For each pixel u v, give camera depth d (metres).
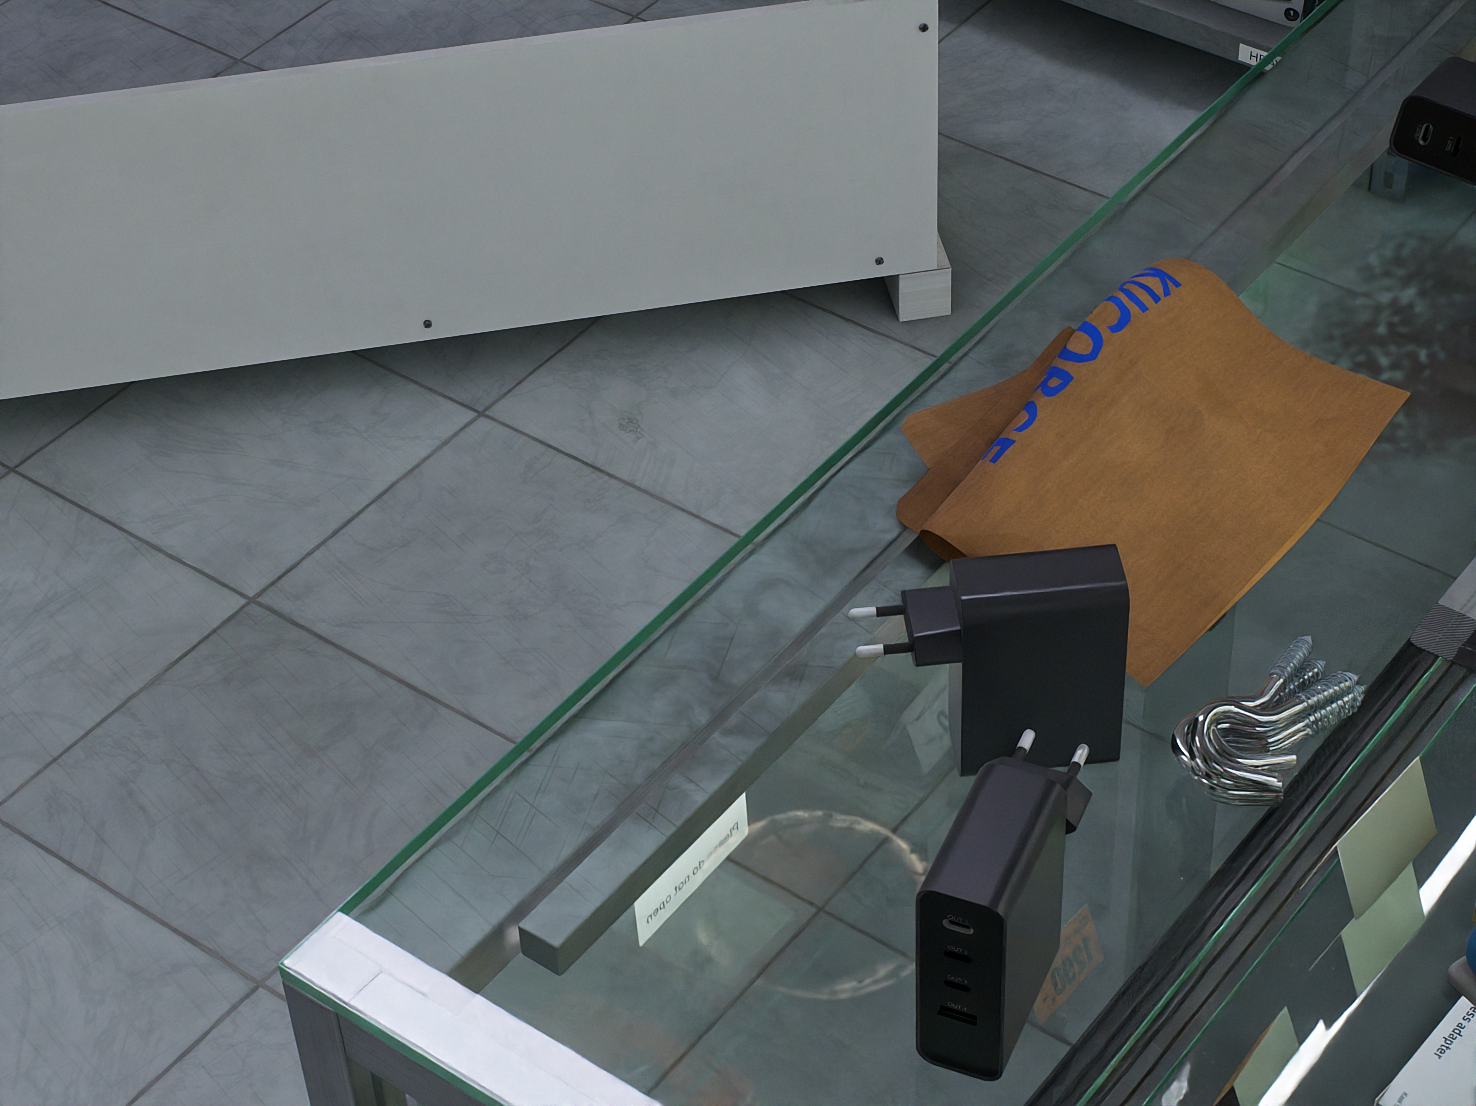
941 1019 0.931
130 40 3.179
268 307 2.628
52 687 2.450
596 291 2.679
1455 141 1.253
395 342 2.678
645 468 2.624
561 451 2.646
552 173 2.585
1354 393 1.182
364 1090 1.020
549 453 2.645
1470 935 0.948
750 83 2.559
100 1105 2.130
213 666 2.460
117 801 2.351
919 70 2.581
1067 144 2.966
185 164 2.514
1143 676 1.069
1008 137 2.979
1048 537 1.098
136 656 2.473
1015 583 0.988
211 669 2.458
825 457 2.626
